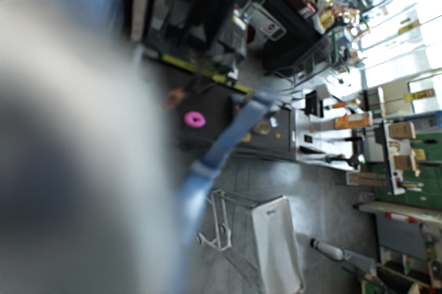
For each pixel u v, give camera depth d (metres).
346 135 1.825
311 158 1.321
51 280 0.052
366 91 5.219
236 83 0.910
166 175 0.103
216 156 0.545
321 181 3.008
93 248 0.060
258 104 0.481
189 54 0.809
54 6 0.069
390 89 4.724
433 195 3.453
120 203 0.070
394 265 3.813
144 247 0.076
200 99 0.815
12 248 0.059
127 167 0.076
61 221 0.060
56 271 0.053
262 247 0.836
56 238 0.058
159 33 0.745
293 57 2.194
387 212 3.052
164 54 0.697
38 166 0.064
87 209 0.061
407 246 3.537
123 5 0.677
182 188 0.403
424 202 3.535
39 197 0.064
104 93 0.073
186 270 0.245
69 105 0.062
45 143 0.059
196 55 0.841
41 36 0.061
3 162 0.061
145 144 0.089
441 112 3.560
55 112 0.059
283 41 2.206
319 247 2.405
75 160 0.062
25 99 0.053
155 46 0.717
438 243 3.516
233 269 1.729
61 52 0.064
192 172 0.531
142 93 0.096
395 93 4.613
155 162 0.094
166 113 0.709
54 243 0.057
